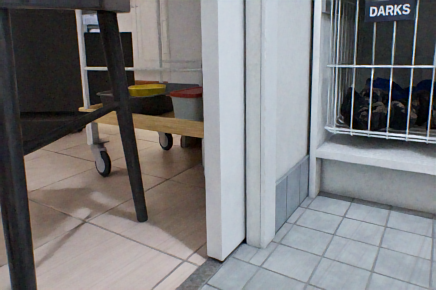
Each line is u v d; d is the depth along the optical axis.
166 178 1.208
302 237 0.815
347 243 0.785
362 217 0.897
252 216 0.775
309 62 0.968
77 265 0.738
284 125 0.845
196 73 1.455
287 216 0.894
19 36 1.647
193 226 0.881
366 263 0.713
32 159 1.468
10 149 0.480
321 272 0.689
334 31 1.052
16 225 0.481
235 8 0.679
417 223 0.859
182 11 1.443
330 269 0.698
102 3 0.645
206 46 0.654
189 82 1.483
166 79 3.987
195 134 0.949
